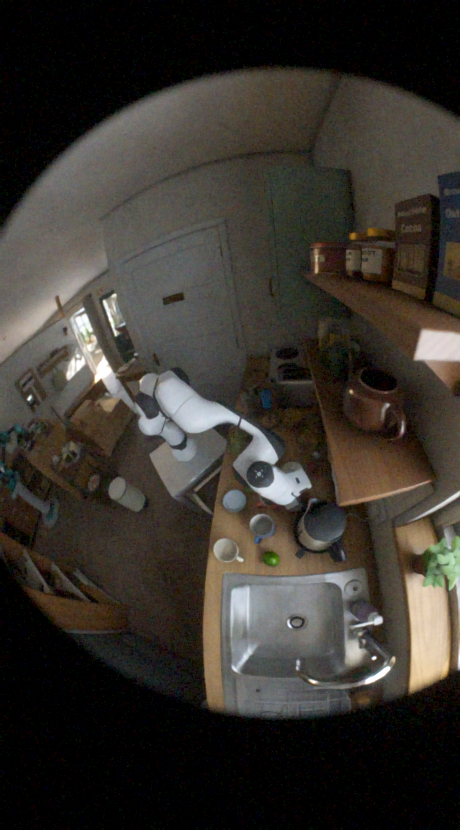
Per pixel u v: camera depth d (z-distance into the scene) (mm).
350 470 299
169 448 944
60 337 1663
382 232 179
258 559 468
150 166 300
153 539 1055
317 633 275
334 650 184
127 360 3669
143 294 1139
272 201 404
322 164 457
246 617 345
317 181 345
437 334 78
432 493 254
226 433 2073
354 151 206
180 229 839
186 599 674
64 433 1083
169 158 308
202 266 1078
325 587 454
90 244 803
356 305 160
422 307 119
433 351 85
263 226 912
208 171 560
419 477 261
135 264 944
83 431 1454
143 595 576
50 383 1507
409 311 103
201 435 1087
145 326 1318
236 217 852
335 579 387
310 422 965
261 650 208
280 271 583
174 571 860
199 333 1434
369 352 573
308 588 459
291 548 499
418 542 281
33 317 1092
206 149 346
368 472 290
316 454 805
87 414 1576
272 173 324
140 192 526
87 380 2507
